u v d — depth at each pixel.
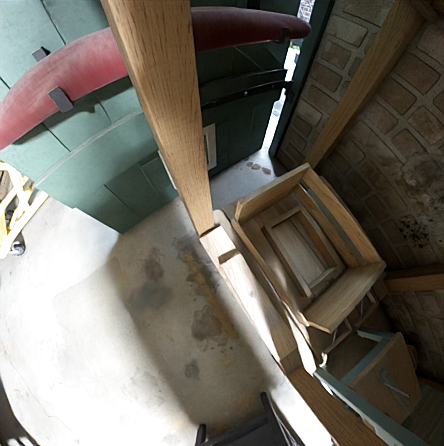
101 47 0.122
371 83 0.230
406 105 0.225
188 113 0.151
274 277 0.414
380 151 0.357
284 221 0.528
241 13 0.164
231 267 0.454
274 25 0.198
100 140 0.297
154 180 0.560
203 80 0.341
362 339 0.559
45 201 0.766
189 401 0.497
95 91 0.220
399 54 0.154
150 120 0.146
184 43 0.086
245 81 0.385
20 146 0.187
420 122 0.218
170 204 0.745
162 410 0.478
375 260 0.357
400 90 0.216
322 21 0.231
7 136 0.122
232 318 0.603
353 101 0.295
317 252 0.501
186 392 0.509
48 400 0.432
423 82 0.163
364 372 0.285
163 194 0.660
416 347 0.440
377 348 0.331
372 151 0.380
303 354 0.413
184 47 0.089
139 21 0.059
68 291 0.612
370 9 0.139
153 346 0.562
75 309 0.589
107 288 0.625
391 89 0.233
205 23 0.156
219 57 0.300
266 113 0.597
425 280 0.313
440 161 0.218
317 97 0.432
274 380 0.525
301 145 0.640
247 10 0.174
